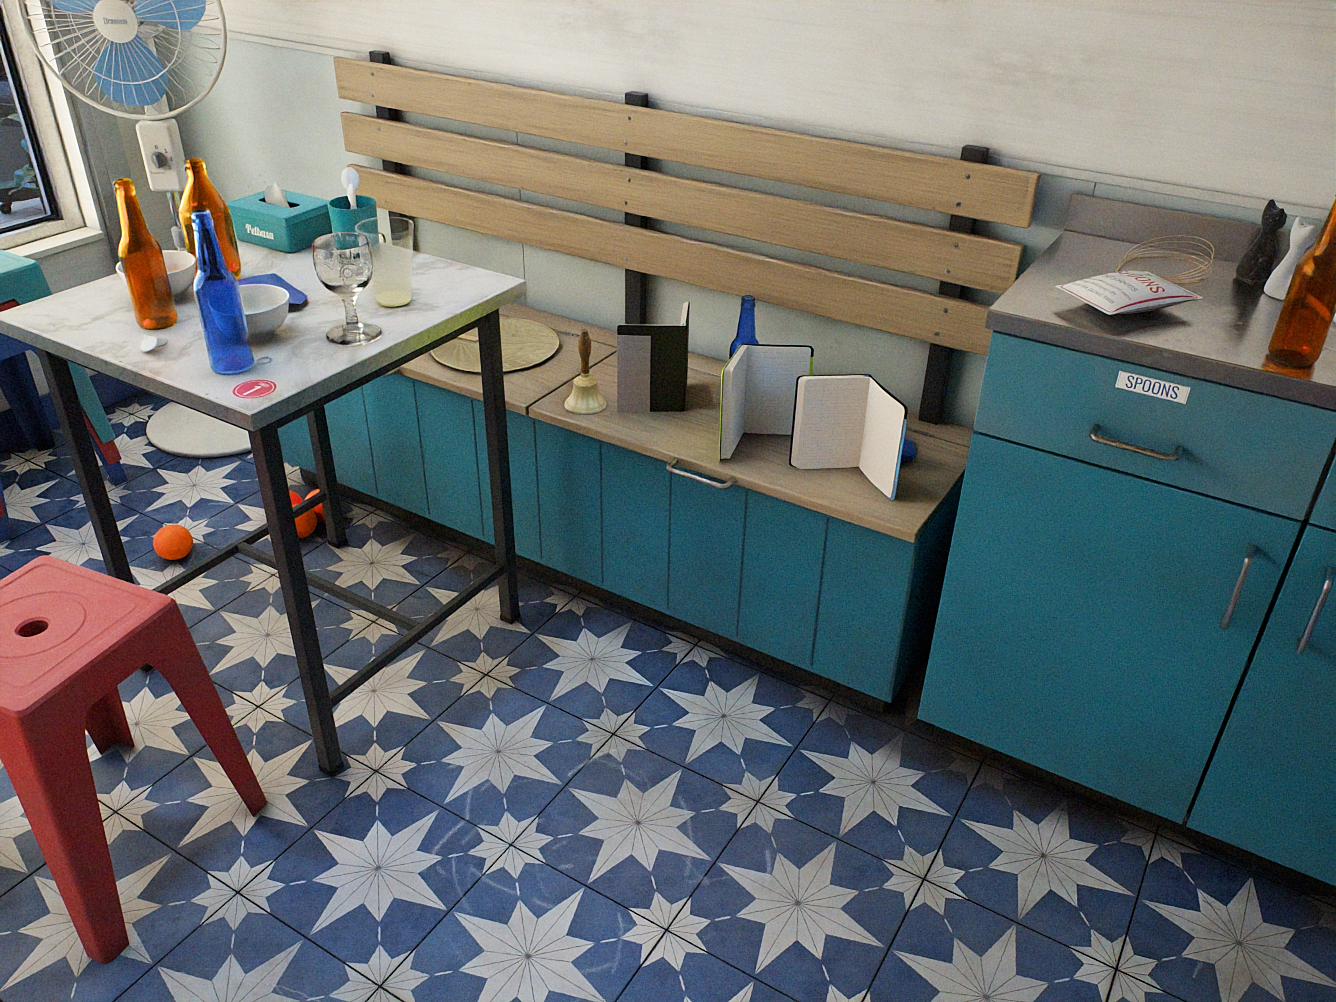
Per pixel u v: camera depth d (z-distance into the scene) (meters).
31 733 1.405
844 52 1.896
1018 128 1.802
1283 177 1.635
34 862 1.733
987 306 1.919
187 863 1.738
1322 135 1.585
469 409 2.238
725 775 1.921
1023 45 1.741
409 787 1.882
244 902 1.679
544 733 1.998
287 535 1.634
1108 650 1.666
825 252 2.026
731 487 1.963
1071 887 1.736
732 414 1.923
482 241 2.535
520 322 2.442
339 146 2.639
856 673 2.008
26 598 1.585
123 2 2.308
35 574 1.631
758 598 2.052
